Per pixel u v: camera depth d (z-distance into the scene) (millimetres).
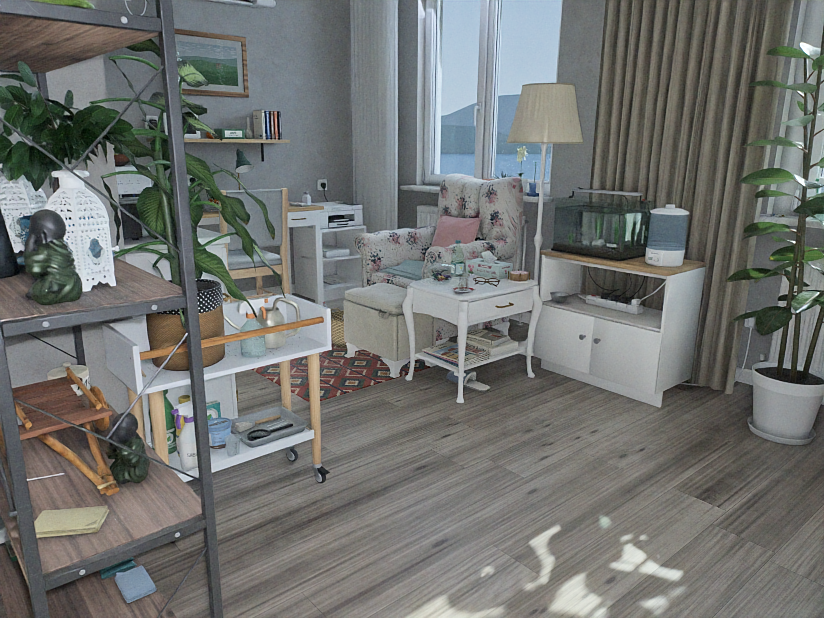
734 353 2989
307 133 4922
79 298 1041
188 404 1914
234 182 4615
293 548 1909
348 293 3473
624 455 2495
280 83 4691
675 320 2867
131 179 3798
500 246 3617
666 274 2741
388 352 3282
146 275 1237
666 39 2984
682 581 1782
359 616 1639
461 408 2921
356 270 5125
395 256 3947
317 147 5005
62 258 1005
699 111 2930
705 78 2895
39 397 1498
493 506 2137
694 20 2877
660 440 2624
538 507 2133
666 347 2864
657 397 2949
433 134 4841
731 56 2788
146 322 1912
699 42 2899
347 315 3514
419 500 2169
